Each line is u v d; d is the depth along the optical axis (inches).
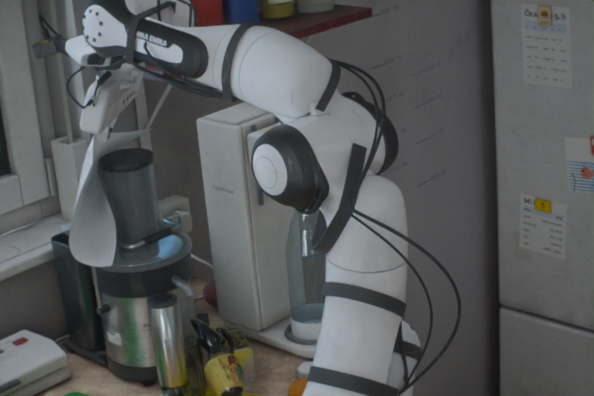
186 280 81.57
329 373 61.69
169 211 94.03
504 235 128.16
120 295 79.82
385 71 113.54
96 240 79.68
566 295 124.68
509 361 133.13
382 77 113.37
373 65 112.06
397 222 60.70
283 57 62.10
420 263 123.54
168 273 79.94
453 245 127.49
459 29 121.29
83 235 79.78
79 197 79.08
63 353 83.00
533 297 127.93
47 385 82.28
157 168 94.51
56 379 82.80
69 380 83.74
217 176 84.22
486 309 134.98
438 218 124.47
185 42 64.47
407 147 118.26
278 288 87.21
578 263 122.33
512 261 128.48
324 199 60.98
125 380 83.22
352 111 62.94
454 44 121.09
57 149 89.70
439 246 125.55
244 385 81.33
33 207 91.69
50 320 89.18
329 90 62.12
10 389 79.90
